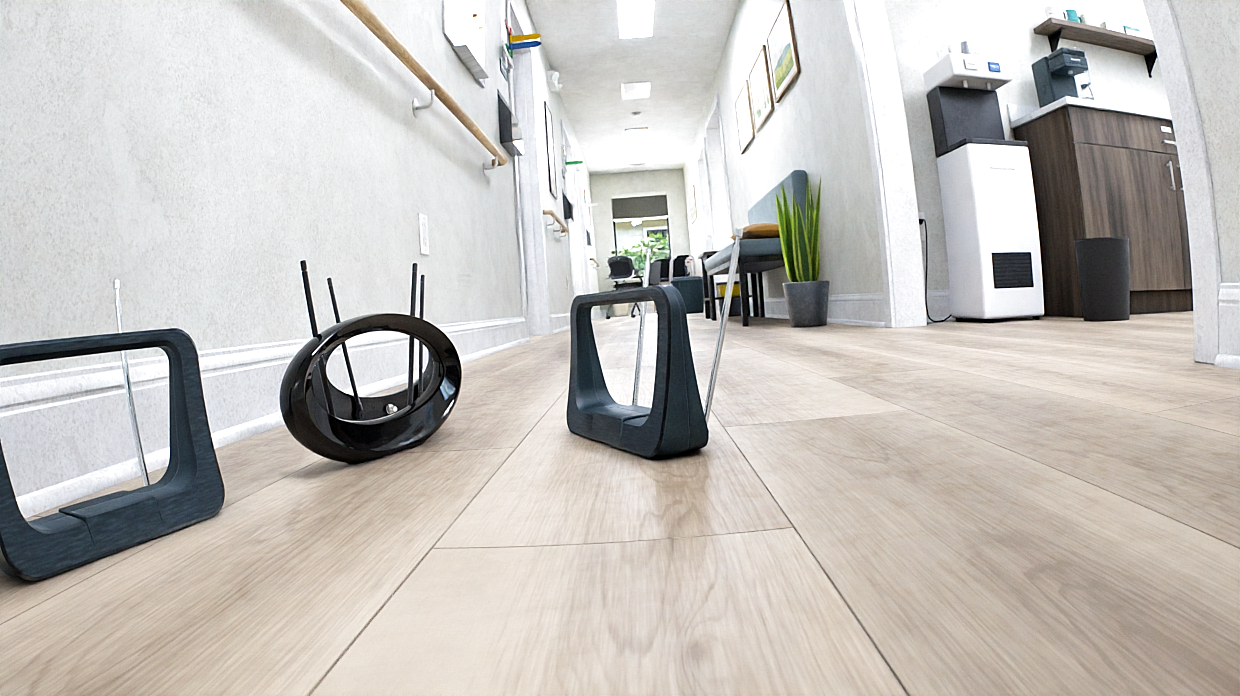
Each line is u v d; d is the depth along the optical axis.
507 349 2.976
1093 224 2.166
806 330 2.695
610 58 5.835
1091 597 0.236
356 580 0.359
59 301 0.553
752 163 5.061
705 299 5.471
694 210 9.928
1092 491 0.370
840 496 0.456
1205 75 0.695
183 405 0.485
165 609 0.299
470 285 2.555
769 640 0.264
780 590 0.314
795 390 1.007
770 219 4.087
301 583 0.352
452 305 2.279
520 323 3.546
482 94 2.909
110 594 0.309
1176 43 0.732
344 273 1.391
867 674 0.223
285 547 0.416
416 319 0.781
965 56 2.250
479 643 0.281
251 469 0.679
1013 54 2.577
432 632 0.293
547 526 0.451
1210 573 0.215
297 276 1.169
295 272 1.161
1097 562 0.268
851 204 2.824
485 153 2.940
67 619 0.265
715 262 4.268
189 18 0.764
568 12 4.726
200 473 0.484
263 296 1.039
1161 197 2.135
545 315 4.699
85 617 0.272
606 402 0.800
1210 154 0.734
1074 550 0.289
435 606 0.323
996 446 0.531
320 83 1.252
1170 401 0.587
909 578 0.303
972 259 2.363
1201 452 0.390
